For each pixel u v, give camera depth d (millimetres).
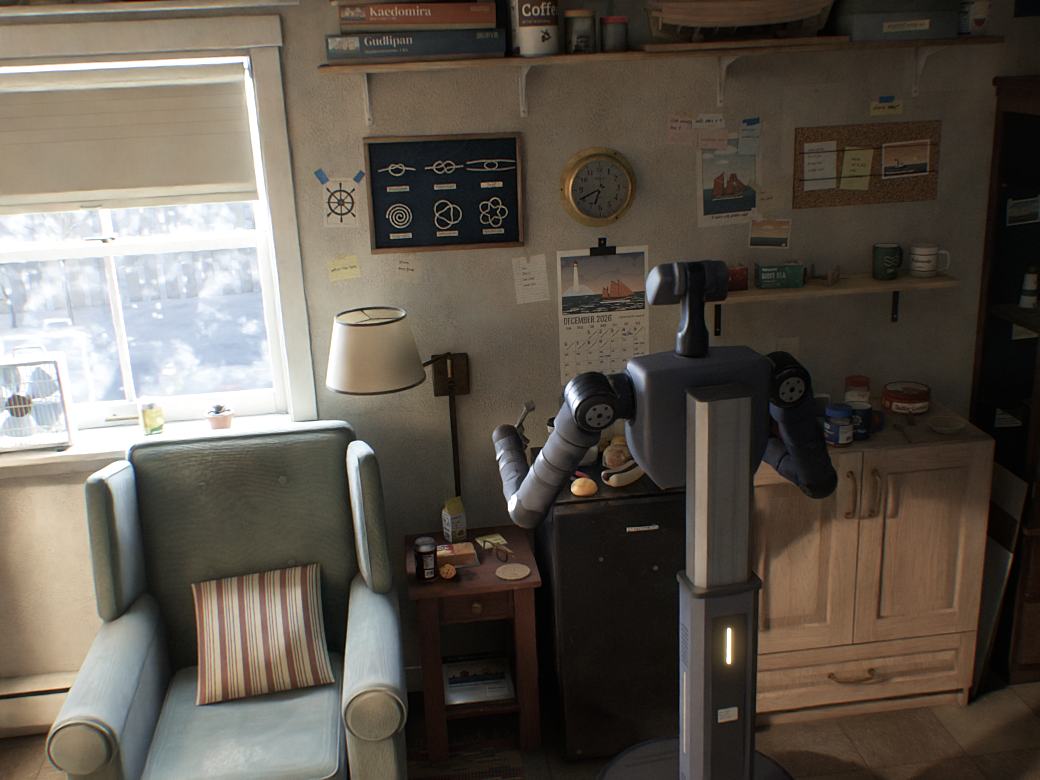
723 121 3308
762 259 3461
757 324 3525
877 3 3003
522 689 3342
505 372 3459
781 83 3302
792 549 3261
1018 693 3598
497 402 3486
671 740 3003
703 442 2318
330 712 2890
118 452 3236
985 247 3522
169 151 3141
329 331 3344
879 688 3454
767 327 3533
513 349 3440
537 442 3545
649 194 3350
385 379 2948
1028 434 3368
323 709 2897
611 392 2422
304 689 2989
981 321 3582
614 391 2446
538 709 3371
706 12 2955
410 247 3283
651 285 2445
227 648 2983
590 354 3475
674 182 3349
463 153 3226
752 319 3518
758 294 3292
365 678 2644
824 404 3454
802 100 3326
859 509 3256
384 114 3174
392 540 3580
